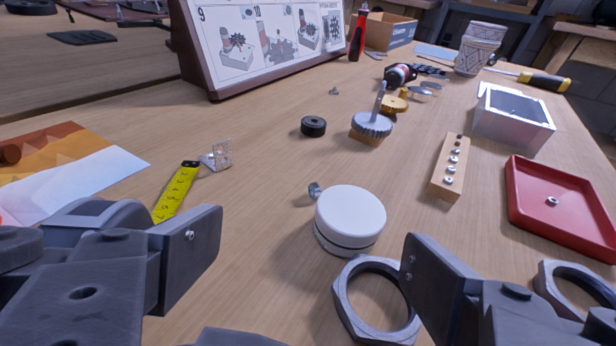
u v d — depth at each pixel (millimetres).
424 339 147
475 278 63
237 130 298
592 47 1444
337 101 403
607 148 1750
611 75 1834
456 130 375
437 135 354
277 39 428
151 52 472
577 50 1479
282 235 191
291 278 166
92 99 326
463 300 62
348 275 158
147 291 59
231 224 193
